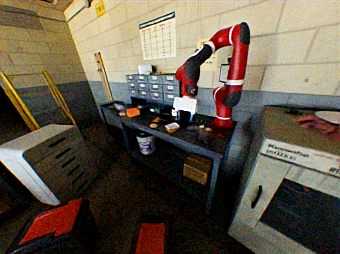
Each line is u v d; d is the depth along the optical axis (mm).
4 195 1313
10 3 1941
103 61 2267
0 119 4228
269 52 868
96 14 1858
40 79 2399
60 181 1250
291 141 532
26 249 715
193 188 1283
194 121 1214
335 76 734
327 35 695
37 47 2274
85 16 2054
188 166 1318
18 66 2146
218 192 1423
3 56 2000
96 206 1353
